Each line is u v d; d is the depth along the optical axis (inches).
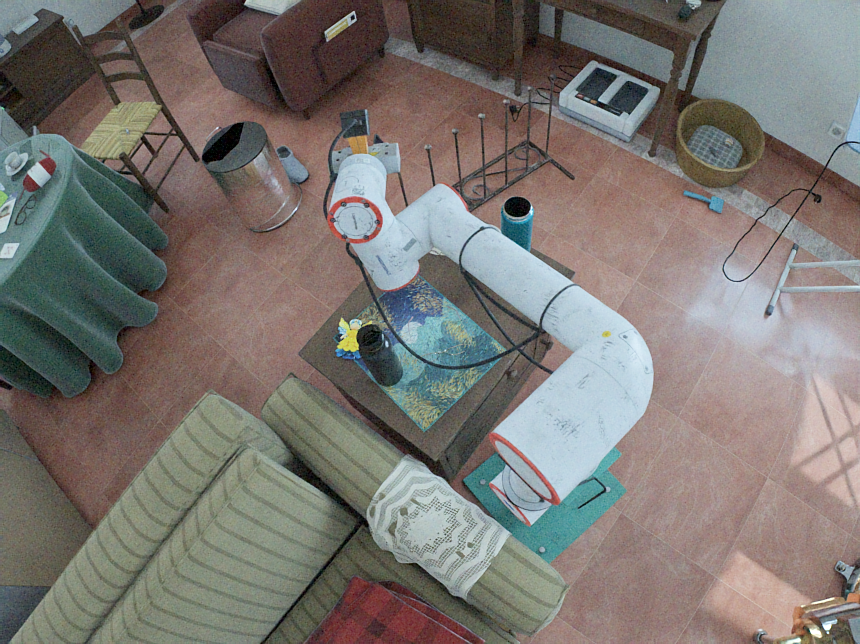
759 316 72.01
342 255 85.51
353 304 52.86
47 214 60.95
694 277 76.12
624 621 57.65
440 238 30.99
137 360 82.15
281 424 48.71
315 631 44.68
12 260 58.47
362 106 101.11
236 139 77.81
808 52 65.72
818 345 68.68
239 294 84.91
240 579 40.40
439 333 50.27
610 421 22.19
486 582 40.36
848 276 72.64
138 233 83.85
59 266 63.78
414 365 49.19
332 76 94.56
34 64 112.05
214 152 77.26
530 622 39.13
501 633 45.38
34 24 111.17
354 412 73.75
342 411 49.45
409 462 46.39
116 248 73.90
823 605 47.25
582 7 70.77
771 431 64.69
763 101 79.10
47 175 62.86
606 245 80.33
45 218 60.66
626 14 66.79
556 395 22.82
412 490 44.11
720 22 72.76
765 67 73.49
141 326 82.13
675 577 58.94
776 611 54.71
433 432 46.29
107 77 82.80
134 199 88.23
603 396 22.26
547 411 22.44
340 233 28.97
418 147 93.98
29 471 65.75
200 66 117.90
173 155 103.35
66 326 67.57
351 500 45.43
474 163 90.66
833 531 57.45
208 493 38.50
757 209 80.06
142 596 34.95
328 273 84.33
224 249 89.55
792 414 65.14
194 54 121.36
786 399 66.18
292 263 86.15
